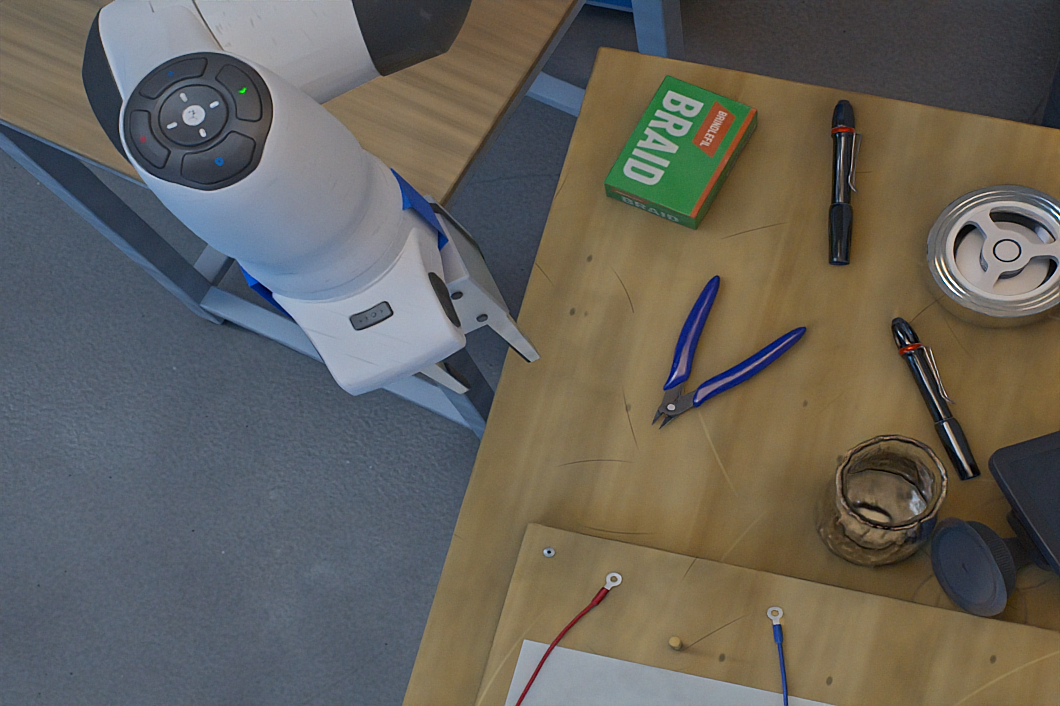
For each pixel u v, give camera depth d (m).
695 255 1.749
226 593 2.632
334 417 2.665
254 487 2.655
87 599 2.642
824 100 1.767
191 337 2.697
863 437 1.711
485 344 2.670
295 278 1.157
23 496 2.672
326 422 2.664
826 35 2.717
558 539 1.694
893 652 1.660
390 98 1.767
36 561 2.655
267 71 1.078
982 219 1.694
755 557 1.699
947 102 2.690
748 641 1.669
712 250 1.749
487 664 1.679
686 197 1.718
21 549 2.660
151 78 1.080
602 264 1.753
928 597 1.684
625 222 1.759
